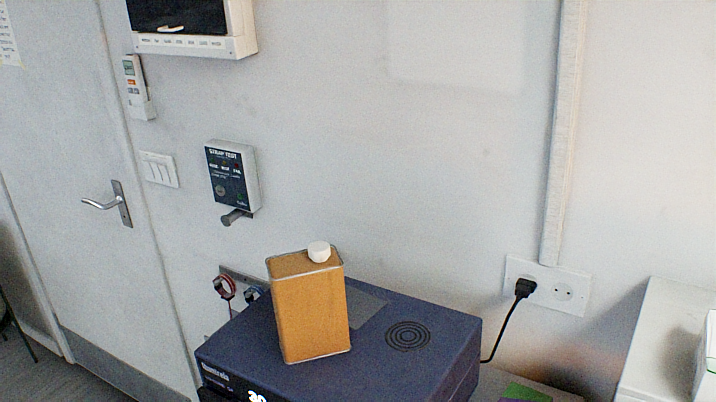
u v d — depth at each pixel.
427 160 0.990
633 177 0.804
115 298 1.936
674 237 0.806
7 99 1.754
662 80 0.723
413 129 0.977
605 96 0.776
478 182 0.954
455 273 1.068
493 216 0.967
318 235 1.225
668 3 0.677
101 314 2.071
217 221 1.400
